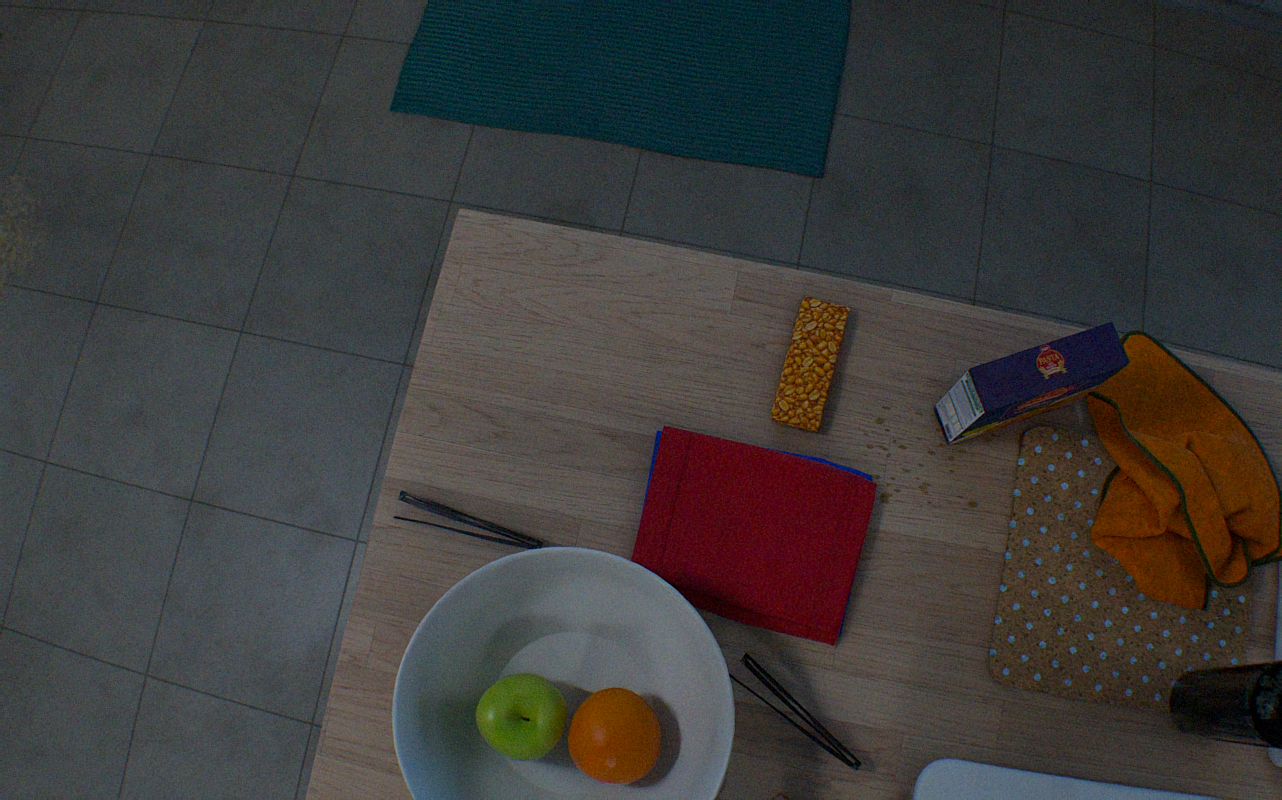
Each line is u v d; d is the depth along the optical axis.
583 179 2.009
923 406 0.946
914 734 0.875
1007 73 2.047
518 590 0.876
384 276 1.972
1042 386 0.814
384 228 1.996
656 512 0.915
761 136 2.010
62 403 1.929
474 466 0.943
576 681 0.890
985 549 0.912
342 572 1.836
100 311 1.974
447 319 0.978
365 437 1.895
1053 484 0.920
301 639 1.808
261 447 1.896
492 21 2.098
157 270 1.991
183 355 1.945
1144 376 0.944
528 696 0.831
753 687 0.889
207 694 1.786
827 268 1.952
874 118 2.027
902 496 0.926
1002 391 0.813
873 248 1.959
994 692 0.881
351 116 2.060
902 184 1.990
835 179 1.996
